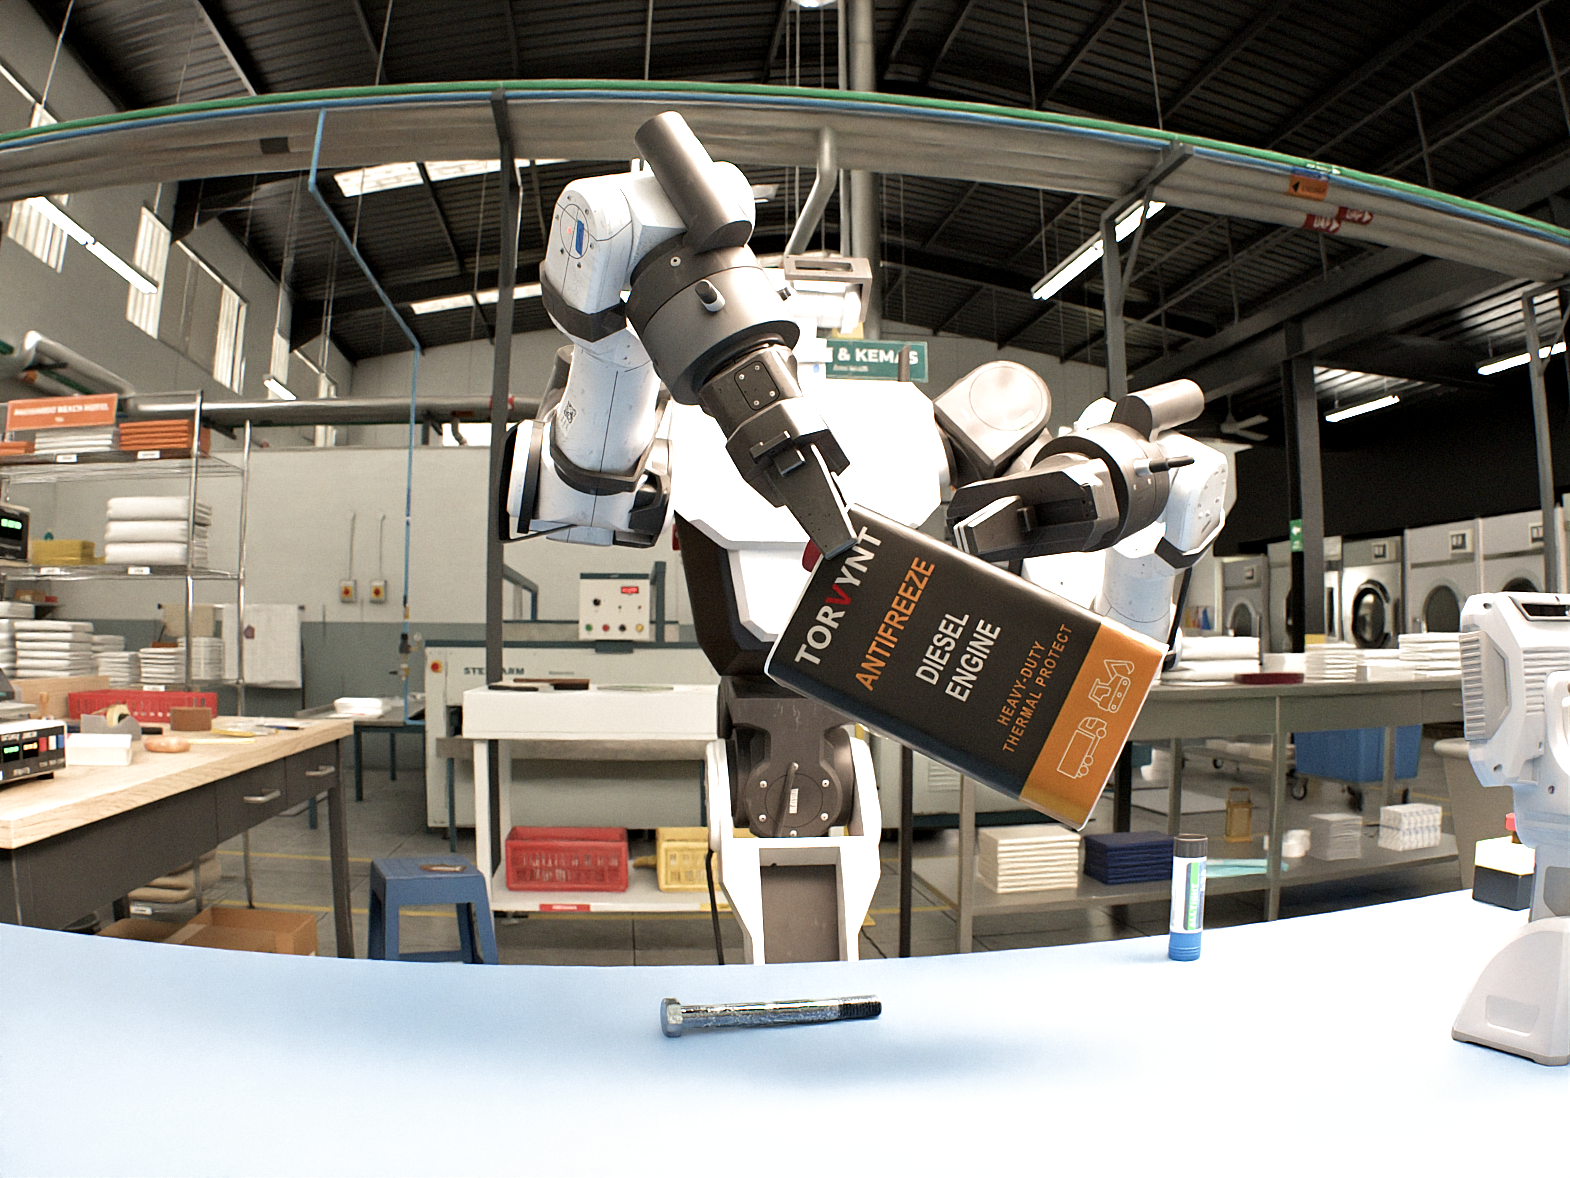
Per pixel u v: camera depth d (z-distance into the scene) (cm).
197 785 166.1
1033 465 84.9
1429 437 1089.2
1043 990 75.2
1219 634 2074.1
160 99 903.3
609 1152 49.0
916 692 61.3
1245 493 1501.8
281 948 244.5
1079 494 73.6
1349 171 413.6
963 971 80.8
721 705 135.4
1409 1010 62.8
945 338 2155.9
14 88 677.7
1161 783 831.6
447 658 586.1
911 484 112.2
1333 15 883.9
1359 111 1042.0
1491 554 987.8
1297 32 931.7
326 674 884.6
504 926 408.3
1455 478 1047.2
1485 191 1096.7
